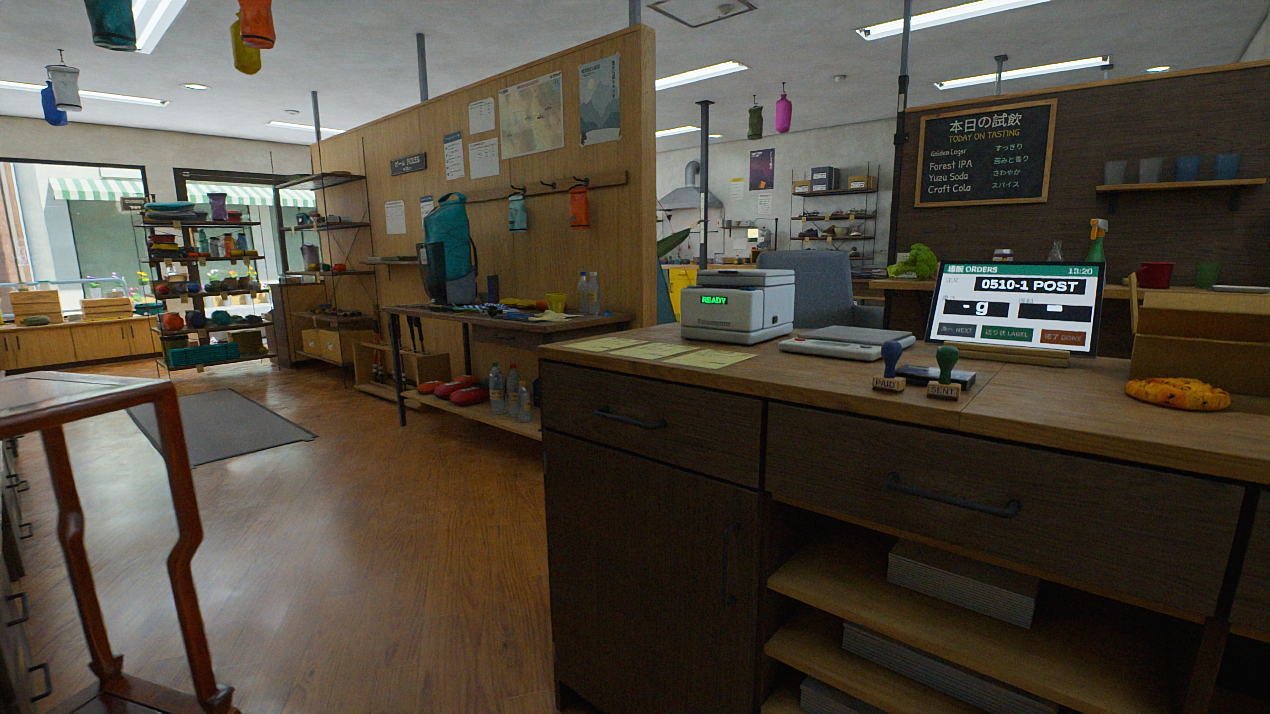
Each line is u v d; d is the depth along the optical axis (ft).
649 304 9.037
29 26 10.605
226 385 15.060
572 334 8.347
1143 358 2.456
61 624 5.125
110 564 6.188
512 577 5.984
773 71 15.013
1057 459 1.890
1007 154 6.805
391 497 7.984
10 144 17.111
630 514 3.329
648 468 3.171
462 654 4.817
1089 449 1.825
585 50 8.866
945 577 2.607
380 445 10.176
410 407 12.694
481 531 6.989
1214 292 5.087
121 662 2.867
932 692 2.570
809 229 22.409
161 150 20.118
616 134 8.722
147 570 6.079
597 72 8.770
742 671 2.959
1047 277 3.002
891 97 17.577
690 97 17.575
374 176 14.085
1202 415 1.963
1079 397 2.235
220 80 14.686
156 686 2.810
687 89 16.687
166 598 5.573
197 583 5.846
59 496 2.645
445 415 12.037
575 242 9.711
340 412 12.342
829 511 2.563
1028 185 6.717
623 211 8.891
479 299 11.880
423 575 6.026
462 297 10.333
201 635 2.546
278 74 14.408
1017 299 3.041
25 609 3.602
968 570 2.598
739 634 2.932
